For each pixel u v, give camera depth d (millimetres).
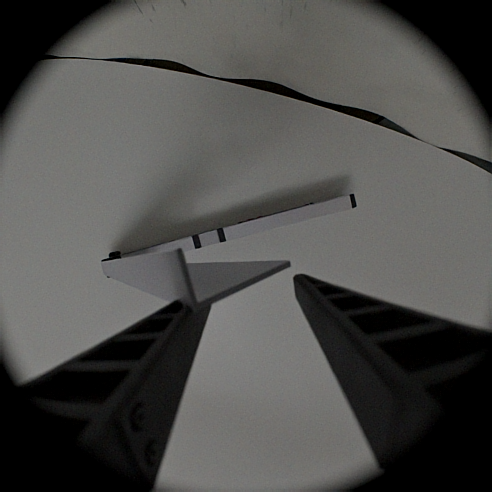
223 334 416
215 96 380
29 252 429
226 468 445
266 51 298
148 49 352
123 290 421
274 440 431
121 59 988
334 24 211
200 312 86
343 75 290
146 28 297
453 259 378
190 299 76
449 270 380
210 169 392
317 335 71
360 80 292
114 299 424
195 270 149
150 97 387
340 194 382
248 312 409
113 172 403
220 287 90
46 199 416
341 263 392
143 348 57
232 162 388
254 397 424
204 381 427
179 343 60
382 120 572
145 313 422
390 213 379
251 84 1126
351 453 424
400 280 388
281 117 377
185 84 381
